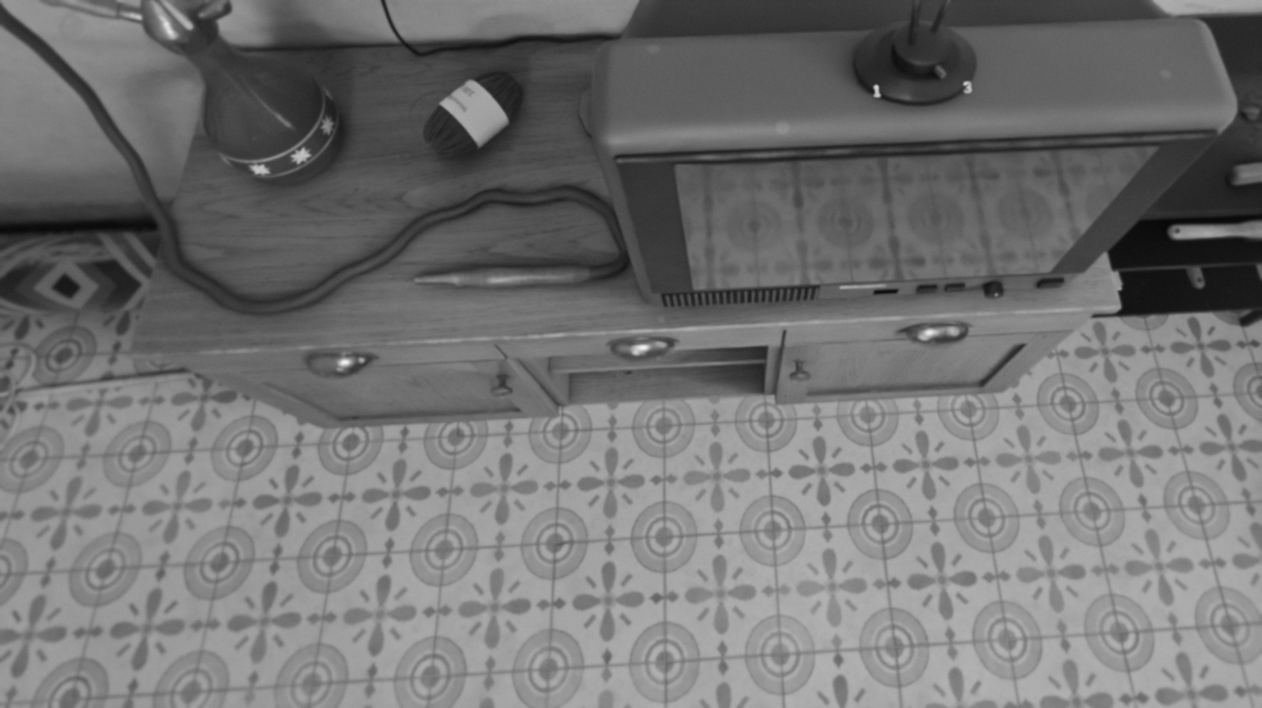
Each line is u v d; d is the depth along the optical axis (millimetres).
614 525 1567
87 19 1246
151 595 1502
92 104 1107
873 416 1666
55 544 1539
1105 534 1570
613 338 1158
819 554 1548
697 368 1597
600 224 1174
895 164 755
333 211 1178
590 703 1435
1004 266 999
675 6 803
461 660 1462
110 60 1334
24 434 1629
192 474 1599
